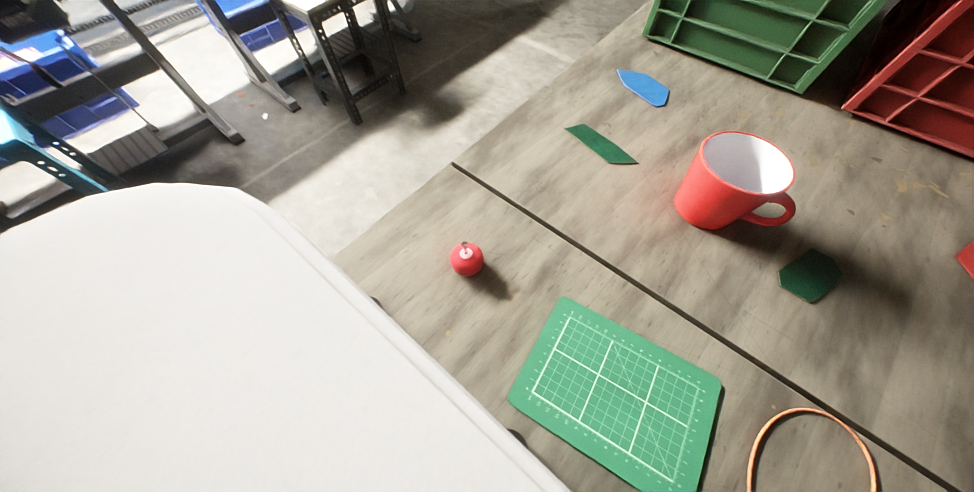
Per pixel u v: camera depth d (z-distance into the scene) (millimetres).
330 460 102
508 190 438
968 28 394
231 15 1548
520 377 316
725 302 357
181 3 2302
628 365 321
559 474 279
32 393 112
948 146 461
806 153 471
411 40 2036
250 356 118
